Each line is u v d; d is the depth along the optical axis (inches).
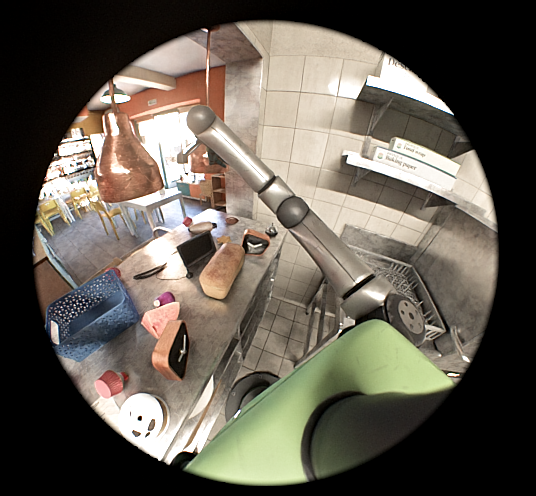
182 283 22.35
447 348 16.04
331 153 29.40
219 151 12.05
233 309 20.00
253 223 40.52
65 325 11.83
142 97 102.22
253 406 4.27
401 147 19.29
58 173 95.67
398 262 32.70
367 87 15.54
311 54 18.54
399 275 33.43
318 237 12.35
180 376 11.90
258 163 12.86
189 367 13.51
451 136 17.08
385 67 12.52
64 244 75.89
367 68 16.98
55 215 104.49
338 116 24.48
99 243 82.46
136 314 16.13
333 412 2.74
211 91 88.76
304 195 37.32
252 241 27.77
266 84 24.40
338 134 26.59
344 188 32.73
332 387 3.77
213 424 26.72
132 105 109.73
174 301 18.33
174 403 10.49
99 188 9.90
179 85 89.77
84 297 14.40
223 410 32.84
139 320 16.42
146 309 17.84
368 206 32.81
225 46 15.29
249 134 29.00
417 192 26.26
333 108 23.87
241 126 28.40
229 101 25.66
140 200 73.24
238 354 32.73
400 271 35.56
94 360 11.10
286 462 2.22
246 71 21.06
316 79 21.41
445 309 19.36
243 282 24.03
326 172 32.19
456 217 20.79
